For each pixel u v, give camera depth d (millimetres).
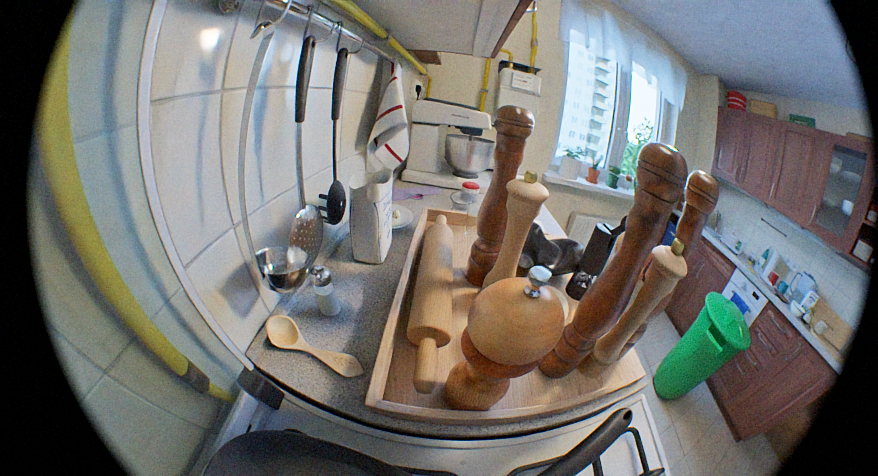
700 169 1119
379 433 132
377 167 627
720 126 724
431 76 1225
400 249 483
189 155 82
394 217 585
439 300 277
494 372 112
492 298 122
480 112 813
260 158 202
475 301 132
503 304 114
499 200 334
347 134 455
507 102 1126
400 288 309
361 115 506
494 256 365
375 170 695
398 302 283
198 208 102
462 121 828
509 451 118
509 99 1119
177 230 70
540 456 101
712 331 301
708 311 400
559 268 365
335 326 263
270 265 191
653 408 374
